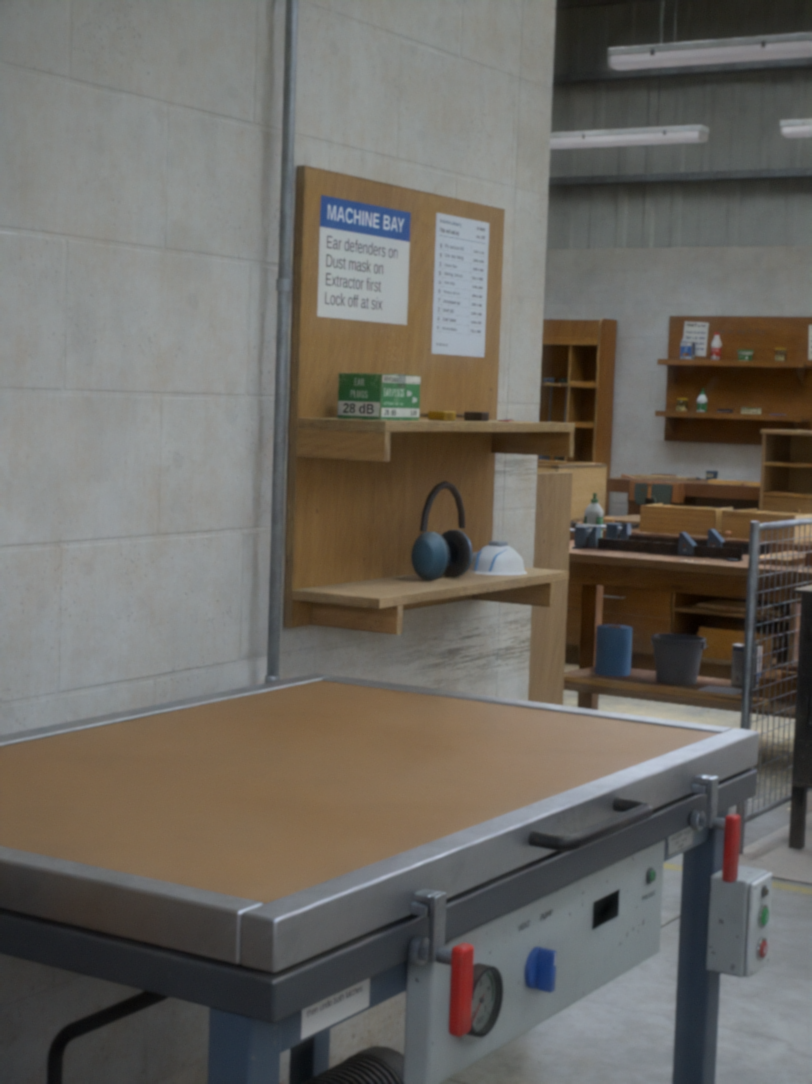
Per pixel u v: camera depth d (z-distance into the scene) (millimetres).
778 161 11848
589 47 12513
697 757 2429
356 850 1880
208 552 2992
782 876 5288
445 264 3536
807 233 11770
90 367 2715
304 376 3156
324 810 2063
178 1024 3014
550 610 4125
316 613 3220
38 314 2612
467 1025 1791
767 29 11830
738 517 8883
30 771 2213
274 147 3068
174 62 2830
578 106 12578
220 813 2031
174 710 2655
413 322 3451
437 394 3546
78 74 2648
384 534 3417
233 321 3006
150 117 2791
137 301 2795
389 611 3140
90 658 2761
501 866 1967
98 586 2765
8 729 2620
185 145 2867
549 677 4145
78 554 2721
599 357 12082
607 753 2446
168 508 2895
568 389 12235
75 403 2692
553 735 2567
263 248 3062
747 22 11908
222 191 2956
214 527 3001
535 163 3865
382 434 3058
